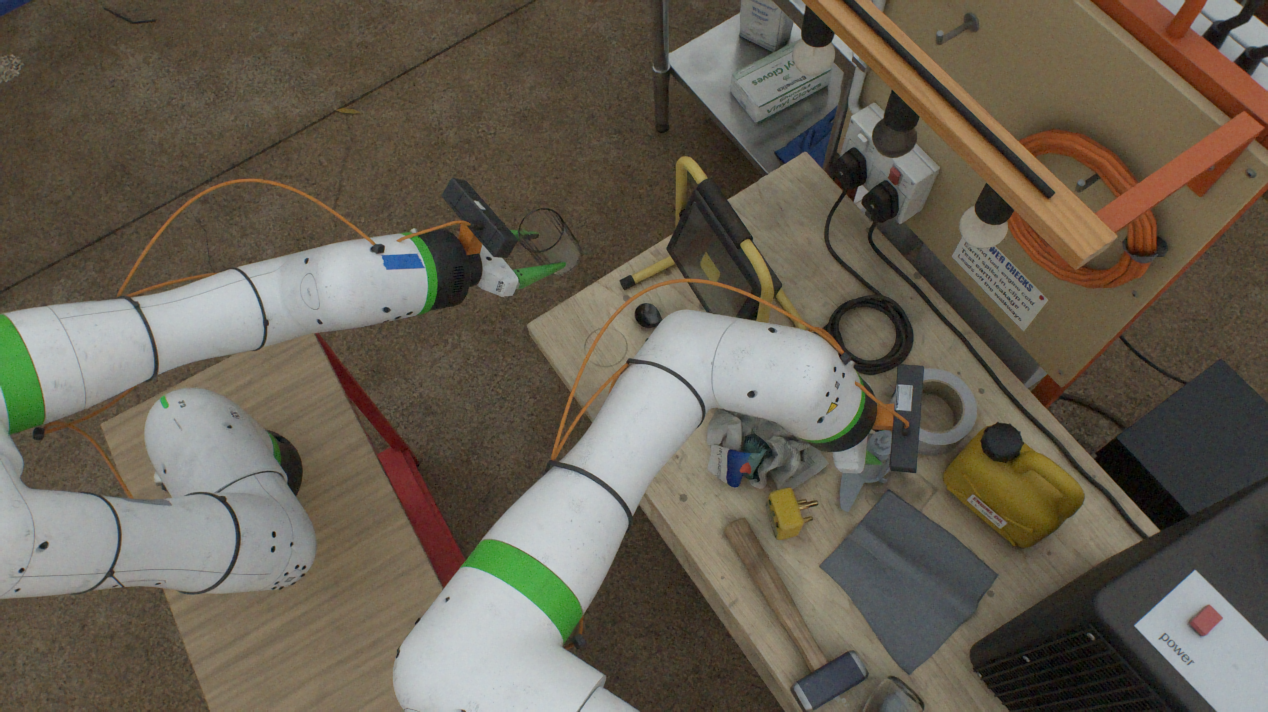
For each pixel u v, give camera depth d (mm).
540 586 895
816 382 996
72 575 952
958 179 1322
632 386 1045
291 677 1399
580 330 1503
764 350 1024
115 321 1061
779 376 1006
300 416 1561
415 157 2690
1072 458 1380
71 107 2816
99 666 2177
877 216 1411
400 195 2642
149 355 1085
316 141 2727
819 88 2397
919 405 1132
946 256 1455
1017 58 1099
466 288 1228
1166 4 989
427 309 1207
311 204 2644
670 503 1388
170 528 1072
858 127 1380
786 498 1314
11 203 2691
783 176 1599
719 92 2423
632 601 2180
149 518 1050
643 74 2769
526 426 2359
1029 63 1087
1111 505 1358
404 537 1474
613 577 2203
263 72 2835
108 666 2176
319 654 1410
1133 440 1511
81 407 1054
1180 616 885
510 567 899
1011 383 1436
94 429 2408
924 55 903
